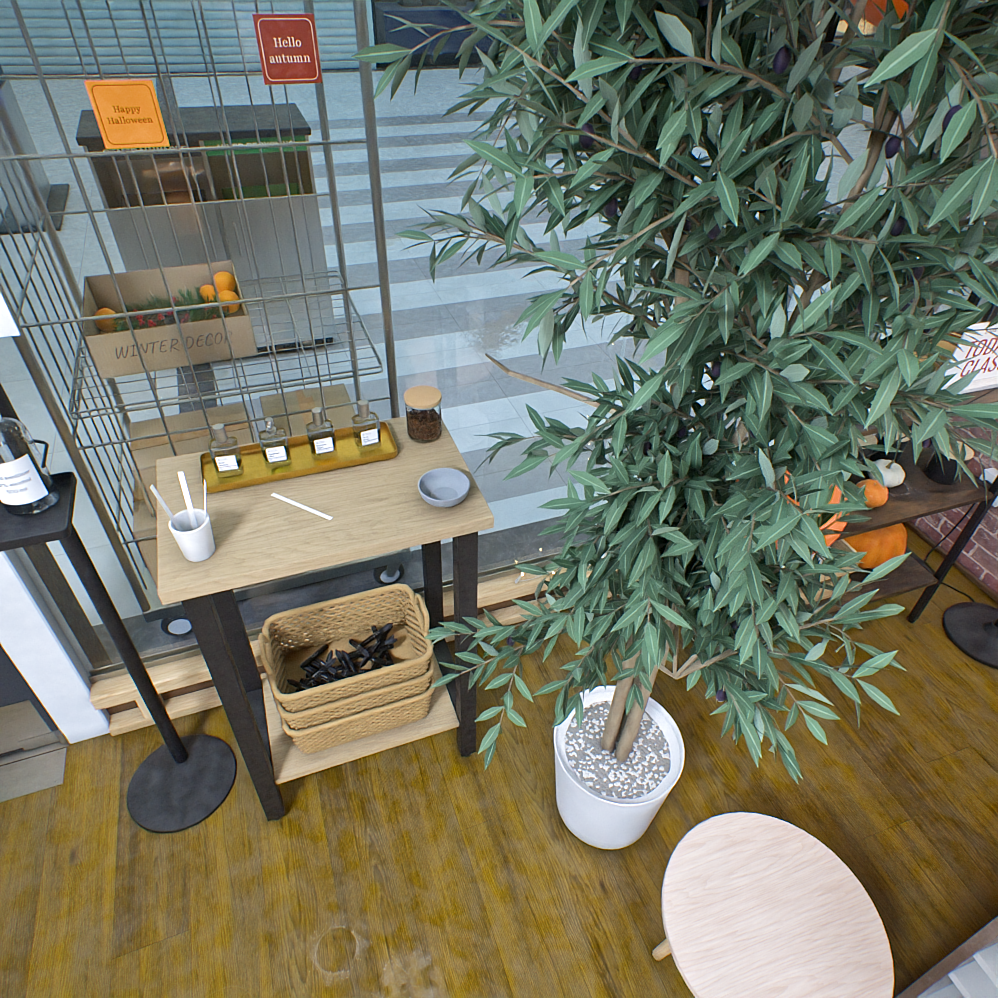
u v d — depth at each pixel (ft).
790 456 2.261
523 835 5.578
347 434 4.735
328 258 13.857
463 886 5.289
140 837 5.502
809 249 2.195
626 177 1.973
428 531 4.064
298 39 3.649
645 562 2.447
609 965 4.943
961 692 6.718
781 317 2.079
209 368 10.663
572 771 5.103
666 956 4.996
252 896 5.206
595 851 5.505
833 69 2.677
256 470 4.427
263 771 5.127
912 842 5.652
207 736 6.110
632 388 2.643
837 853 5.564
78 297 6.571
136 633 6.942
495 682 3.460
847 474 3.162
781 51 1.864
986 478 7.311
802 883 4.509
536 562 7.017
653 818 5.712
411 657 5.601
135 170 9.886
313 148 19.259
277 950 4.957
